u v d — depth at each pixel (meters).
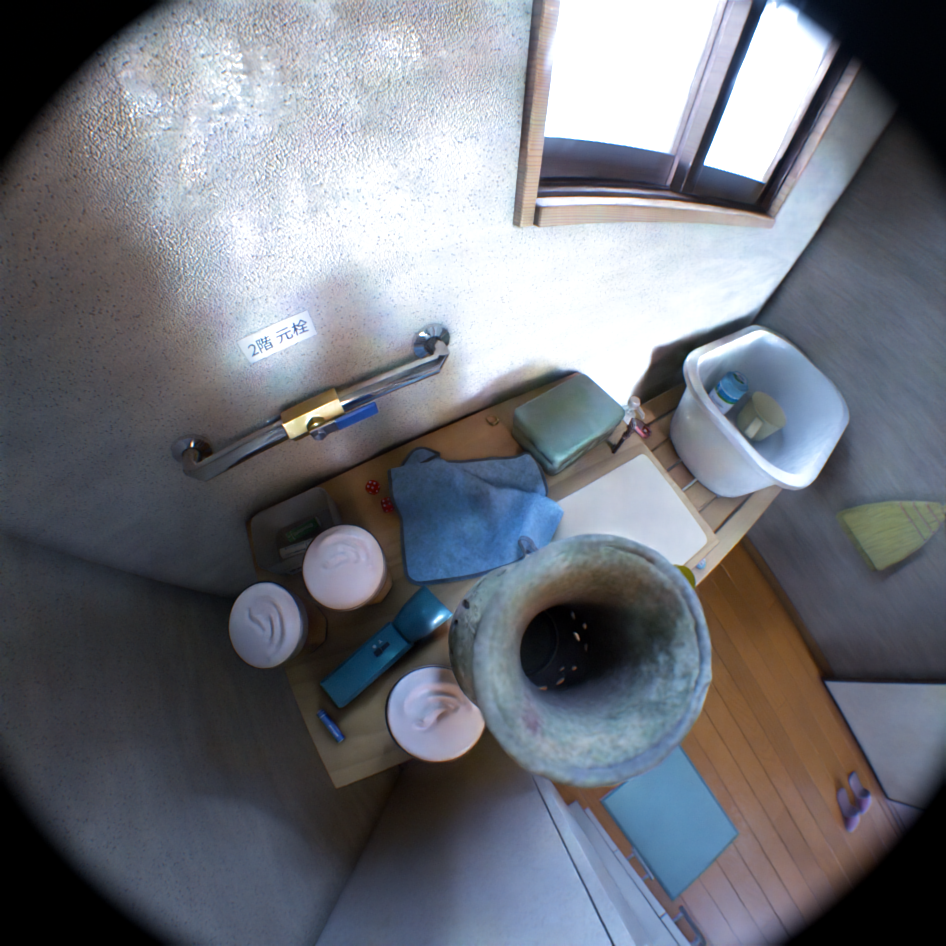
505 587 0.108
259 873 0.228
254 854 0.246
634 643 0.120
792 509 1.002
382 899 0.273
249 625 0.238
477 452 0.464
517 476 0.442
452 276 0.289
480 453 0.463
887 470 0.610
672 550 0.393
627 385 0.750
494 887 0.248
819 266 0.592
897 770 0.564
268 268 0.194
